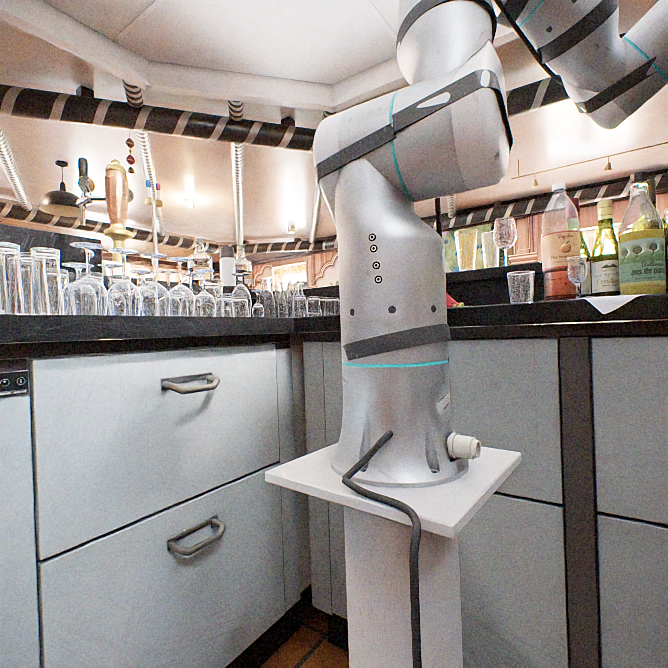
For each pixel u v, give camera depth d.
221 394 0.878
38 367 0.599
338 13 1.792
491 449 0.505
